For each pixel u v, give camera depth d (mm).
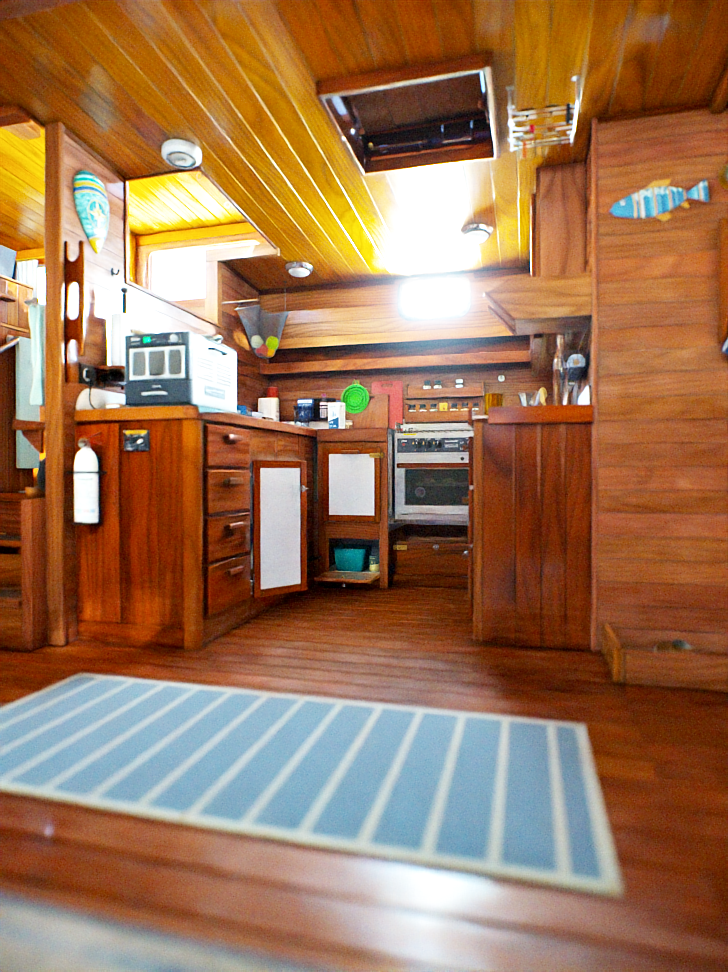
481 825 1190
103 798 1288
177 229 4506
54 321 2403
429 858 1087
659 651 1962
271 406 4074
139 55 2028
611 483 2319
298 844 1136
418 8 1820
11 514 3012
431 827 1184
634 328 2289
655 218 2264
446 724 1669
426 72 2040
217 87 2182
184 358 2411
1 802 1275
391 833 1165
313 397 4312
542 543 2390
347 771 1408
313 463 3714
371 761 1457
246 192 2914
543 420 2359
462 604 3192
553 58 2013
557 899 985
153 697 1869
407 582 3694
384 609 3081
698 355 2233
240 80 2145
